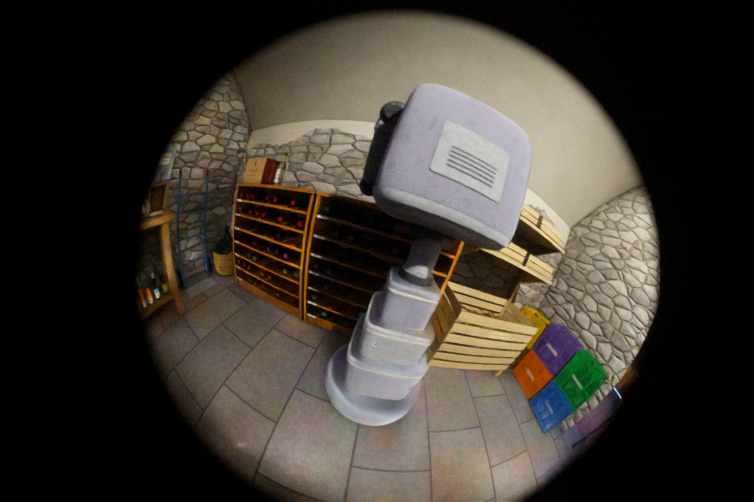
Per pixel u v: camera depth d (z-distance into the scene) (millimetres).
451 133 254
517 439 414
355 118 845
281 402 468
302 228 913
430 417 662
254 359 593
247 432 196
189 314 417
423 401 772
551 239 742
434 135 260
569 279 997
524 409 667
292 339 891
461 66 305
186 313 394
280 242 887
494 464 280
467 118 237
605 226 514
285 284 1064
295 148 933
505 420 605
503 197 303
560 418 329
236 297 911
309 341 947
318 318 1072
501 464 261
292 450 256
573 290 916
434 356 929
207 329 487
